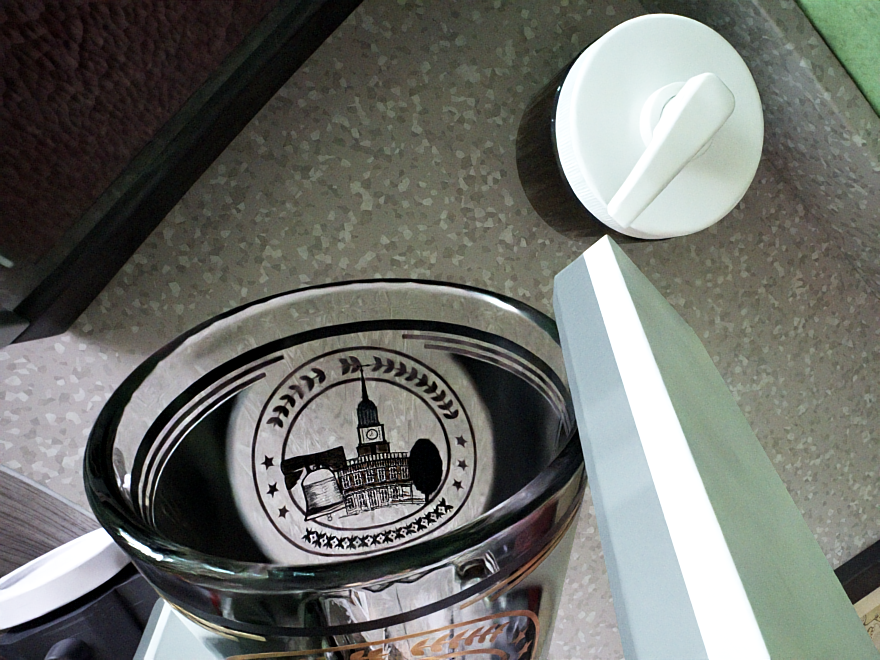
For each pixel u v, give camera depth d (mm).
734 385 426
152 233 308
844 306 440
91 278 278
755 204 405
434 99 336
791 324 430
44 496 1090
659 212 285
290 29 267
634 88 271
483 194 354
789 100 340
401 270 348
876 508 484
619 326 57
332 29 308
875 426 469
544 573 66
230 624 53
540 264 371
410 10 324
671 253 394
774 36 307
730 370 423
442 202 348
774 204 409
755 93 288
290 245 329
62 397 310
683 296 402
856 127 325
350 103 325
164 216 304
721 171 291
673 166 256
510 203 359
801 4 305
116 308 310
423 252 350
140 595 1012
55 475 315
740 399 429
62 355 306
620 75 268
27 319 259
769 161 402
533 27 344
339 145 327
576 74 267
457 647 62
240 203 318
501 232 360
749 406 432
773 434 443
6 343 255
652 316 63
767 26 304
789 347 433
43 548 1105
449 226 351
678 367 58
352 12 316
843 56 314
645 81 272
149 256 310
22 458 310
